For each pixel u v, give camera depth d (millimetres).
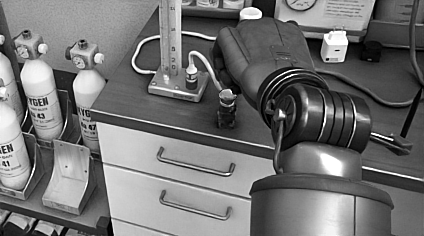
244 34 773
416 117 1061
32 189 1625
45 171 1685
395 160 978
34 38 1538
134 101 1152
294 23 896
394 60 1205
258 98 673
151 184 1242
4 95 1386
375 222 512
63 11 1866
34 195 1611
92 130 1635
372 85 1143
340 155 553
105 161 1249
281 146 592
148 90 1167
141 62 1263
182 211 1266
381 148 1002
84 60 1468
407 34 1204
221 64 850
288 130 577
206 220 1254
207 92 1160
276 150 573
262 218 545
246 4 1423
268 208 539
